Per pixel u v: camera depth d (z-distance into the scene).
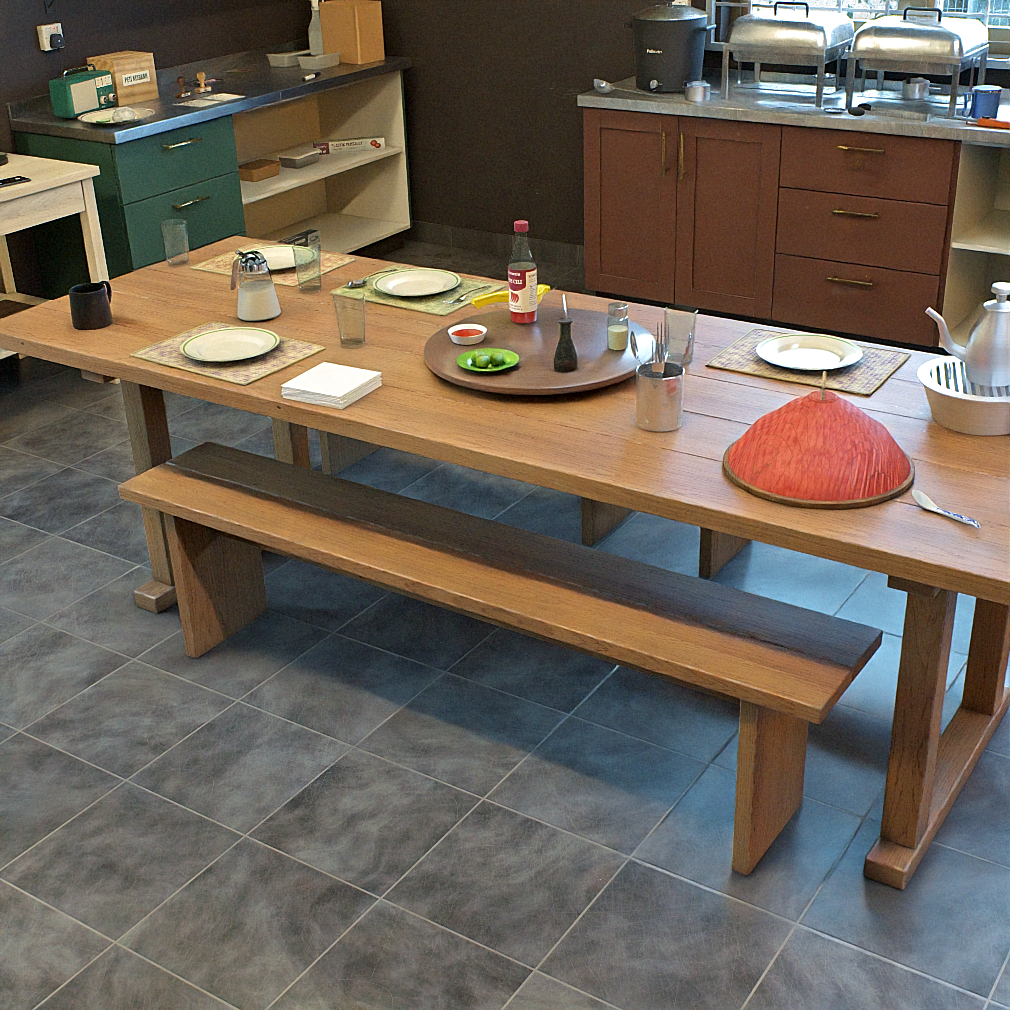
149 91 5.375
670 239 5.236
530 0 5.772
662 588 2.740
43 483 4.311
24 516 4.109
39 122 5.048
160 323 3.325
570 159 5.965
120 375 3.111
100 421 4.743
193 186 5.235
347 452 4.322
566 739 3.041
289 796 2.895
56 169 4.712
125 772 2.986
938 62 4.556
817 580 3.622
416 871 2.678
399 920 2.561
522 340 3.014
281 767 2.984
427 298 3.417
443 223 6.479
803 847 2.703
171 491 3.210
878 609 3.484
